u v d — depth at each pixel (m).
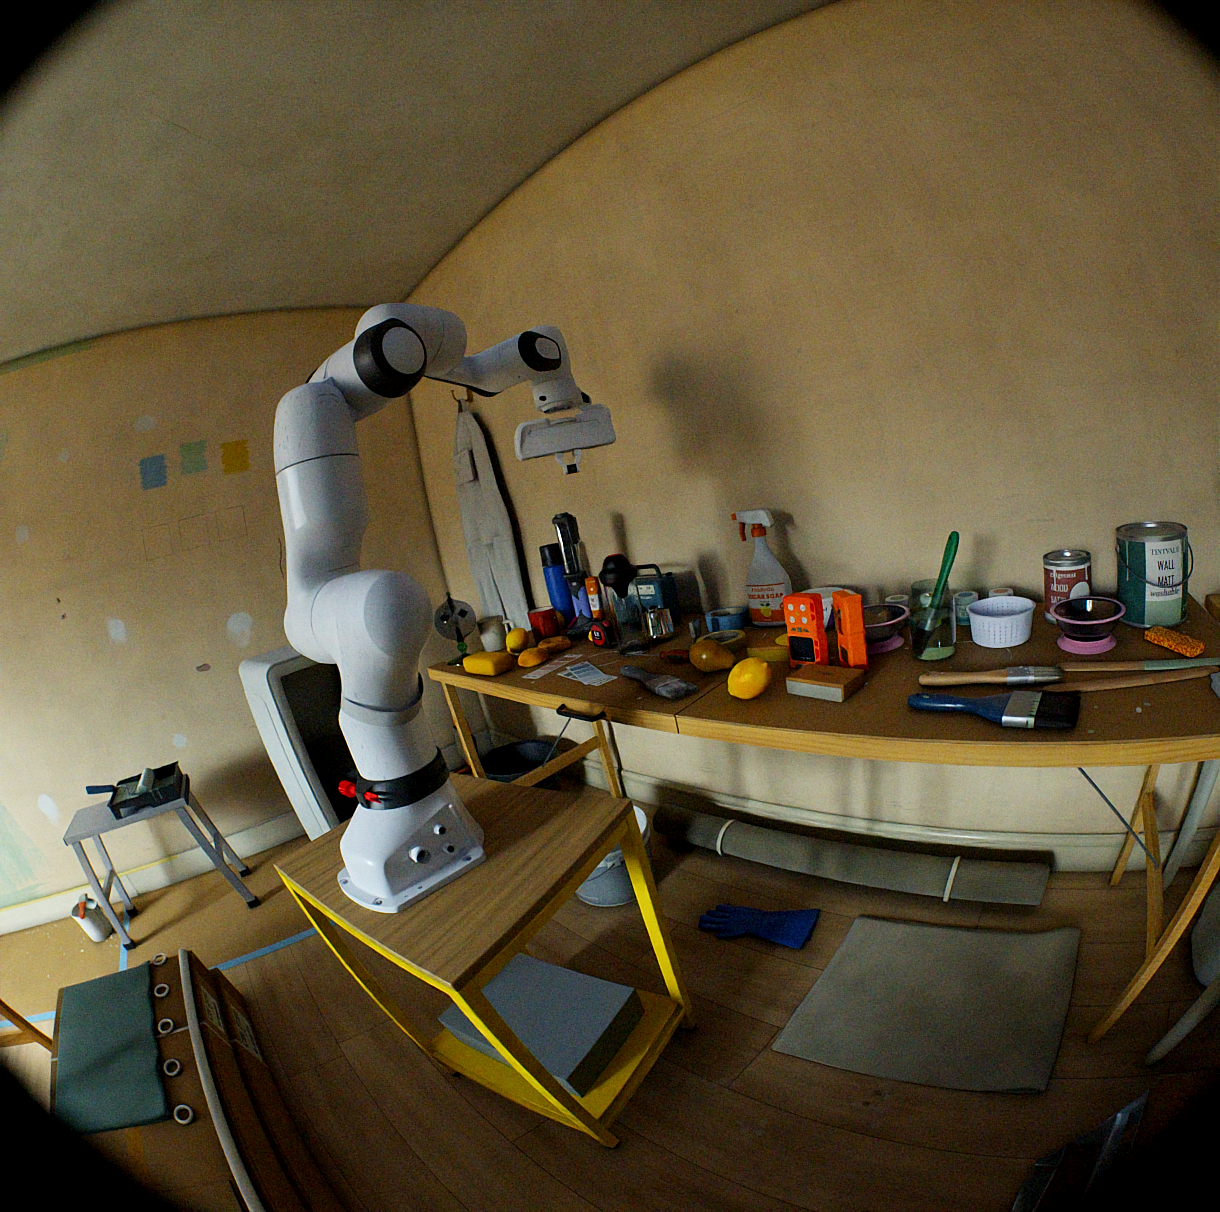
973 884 0.824
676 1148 0.417
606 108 1.085
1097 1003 0.358
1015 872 0.774
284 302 1.718
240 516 1.702
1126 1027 0.250
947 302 0.785
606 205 1.261
